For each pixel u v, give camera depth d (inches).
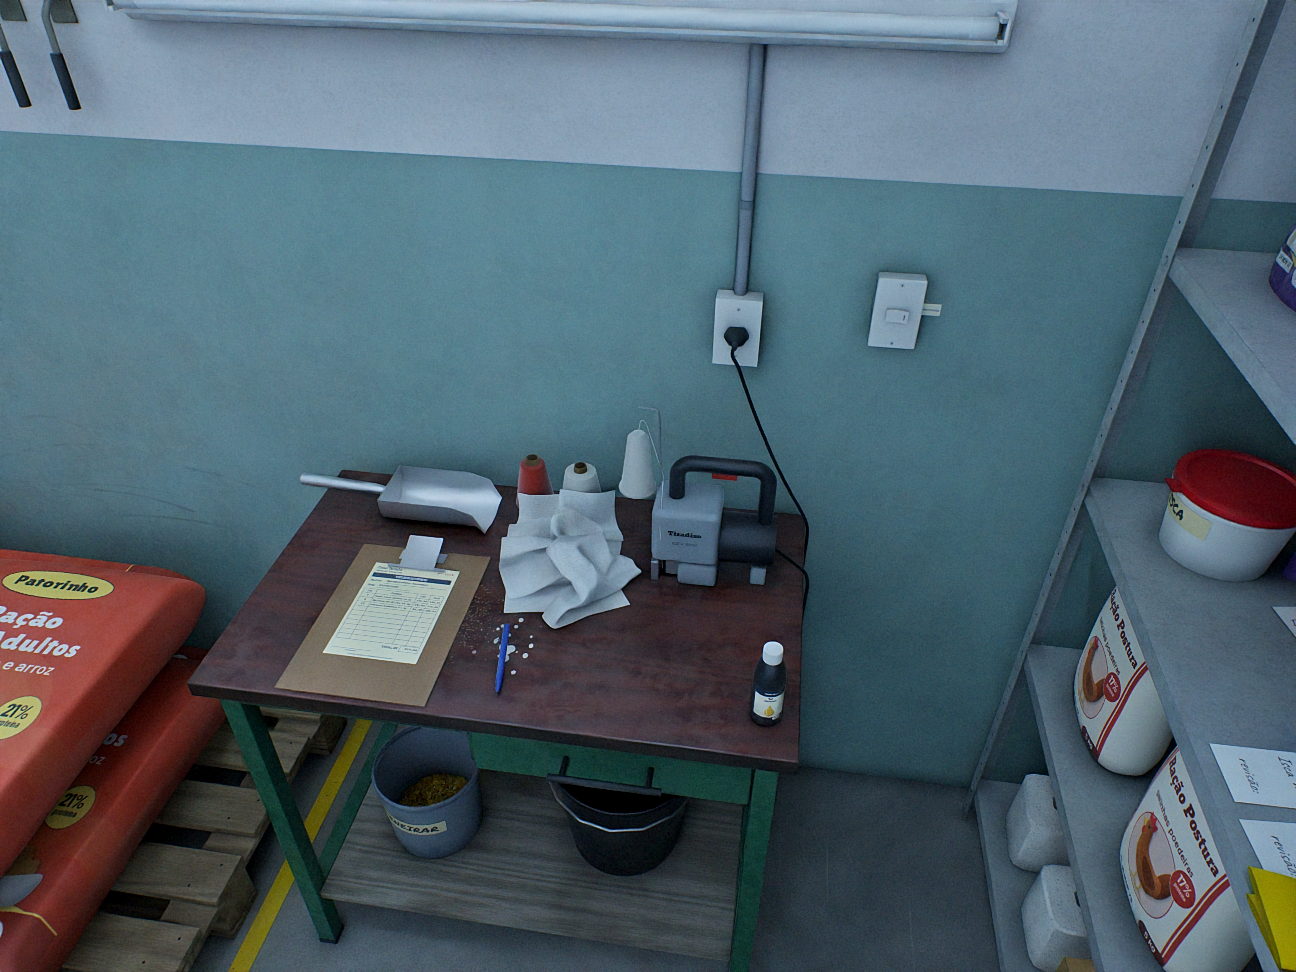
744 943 62.40
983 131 50.55
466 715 50.93
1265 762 41.68
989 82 49.05
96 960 65.43
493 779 76.05
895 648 74.92
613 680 53.06
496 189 56.76
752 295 57.77
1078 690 62.55
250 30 53.31
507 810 73.70
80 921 61.70
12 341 69.79
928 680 76.54
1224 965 46.16
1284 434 58.51
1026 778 72.79
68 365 70.37
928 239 54.54
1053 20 46.90
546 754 53.18
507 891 68.18
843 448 64.19
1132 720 55.94
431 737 72.44
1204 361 56.44
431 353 64.68
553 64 51.88
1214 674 45.99
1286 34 45.74
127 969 64.94
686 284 58.61
